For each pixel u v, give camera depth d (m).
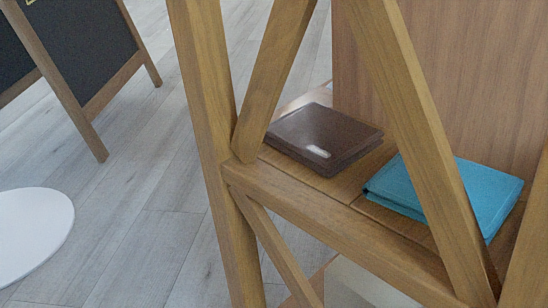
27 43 1.209
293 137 0.503
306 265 1.002
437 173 0.295
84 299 0.979
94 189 1.307
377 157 0.488
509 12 0.377
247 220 0.529
